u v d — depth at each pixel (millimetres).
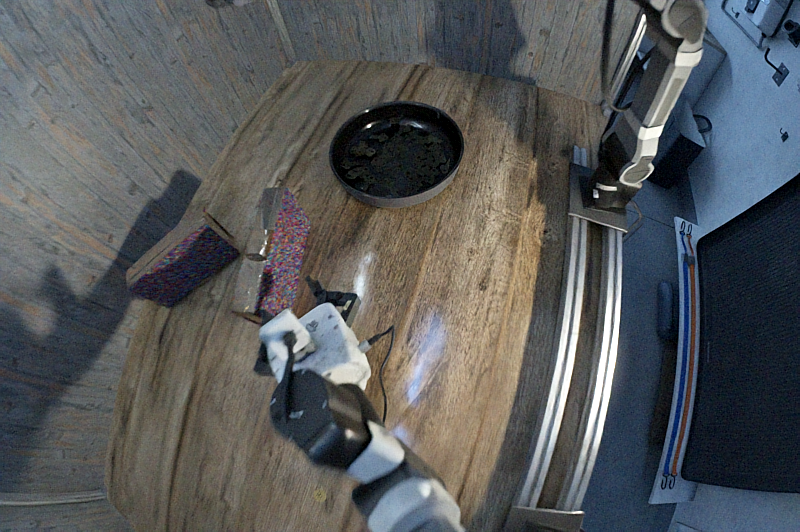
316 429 192
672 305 1104
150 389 476
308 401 209
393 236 566
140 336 519
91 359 402
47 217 274
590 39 525
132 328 520
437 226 568
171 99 480
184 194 612
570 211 525
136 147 438
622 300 1221
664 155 1253
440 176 600
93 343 409
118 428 439
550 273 523
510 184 594
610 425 1031
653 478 906
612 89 604
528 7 514
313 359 306
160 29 366
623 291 1235
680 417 814
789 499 236
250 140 695
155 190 523
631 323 1179
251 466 425
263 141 688
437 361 482
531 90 705
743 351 678
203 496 398
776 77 498
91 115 308
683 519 658
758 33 514
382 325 508
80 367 372
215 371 489
